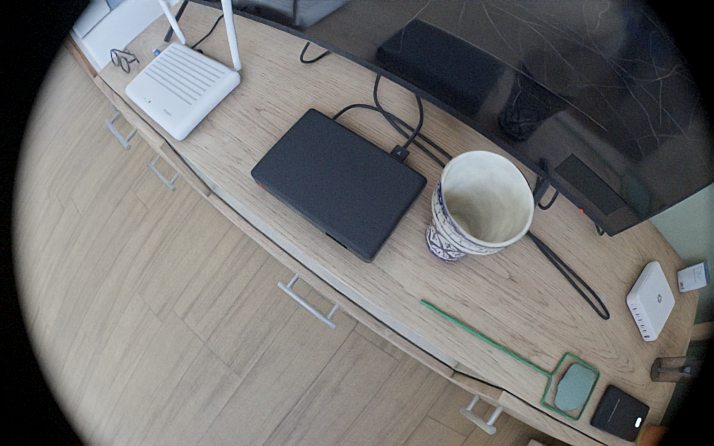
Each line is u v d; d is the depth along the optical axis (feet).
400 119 1.405
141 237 2.830
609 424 0.975
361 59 1.218
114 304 2.587
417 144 1.371
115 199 2.938
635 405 0.996
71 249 2.708
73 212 2.851
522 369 1.118
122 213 2.893
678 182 0.637
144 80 1.361
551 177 1.093
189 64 1.390
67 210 2.852
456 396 2.553
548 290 1.220
